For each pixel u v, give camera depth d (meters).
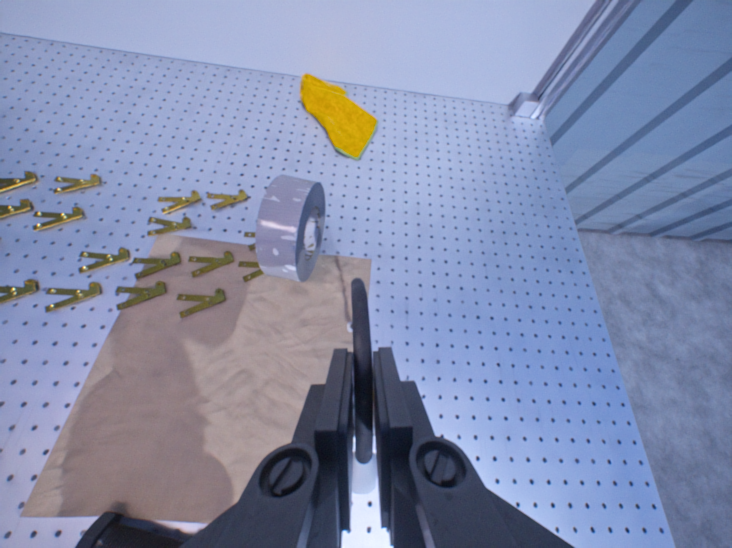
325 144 0.502
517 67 0.532
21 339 0.325
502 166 0.534
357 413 0.082
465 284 0.420
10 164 0.415
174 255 0.380
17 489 0.274
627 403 0.375
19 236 0.373
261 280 0.385
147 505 0.279
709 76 0.735
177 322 0.351
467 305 0.406
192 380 0.327
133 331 0.341
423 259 0.429
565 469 0.334
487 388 0.362
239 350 0.346
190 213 0.416
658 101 0.809
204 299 0.363
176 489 0.286
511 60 0.520
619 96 0.797
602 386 0.385
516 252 0.454
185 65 0.543
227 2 0.456
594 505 0.323
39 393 0.307
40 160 0.423
